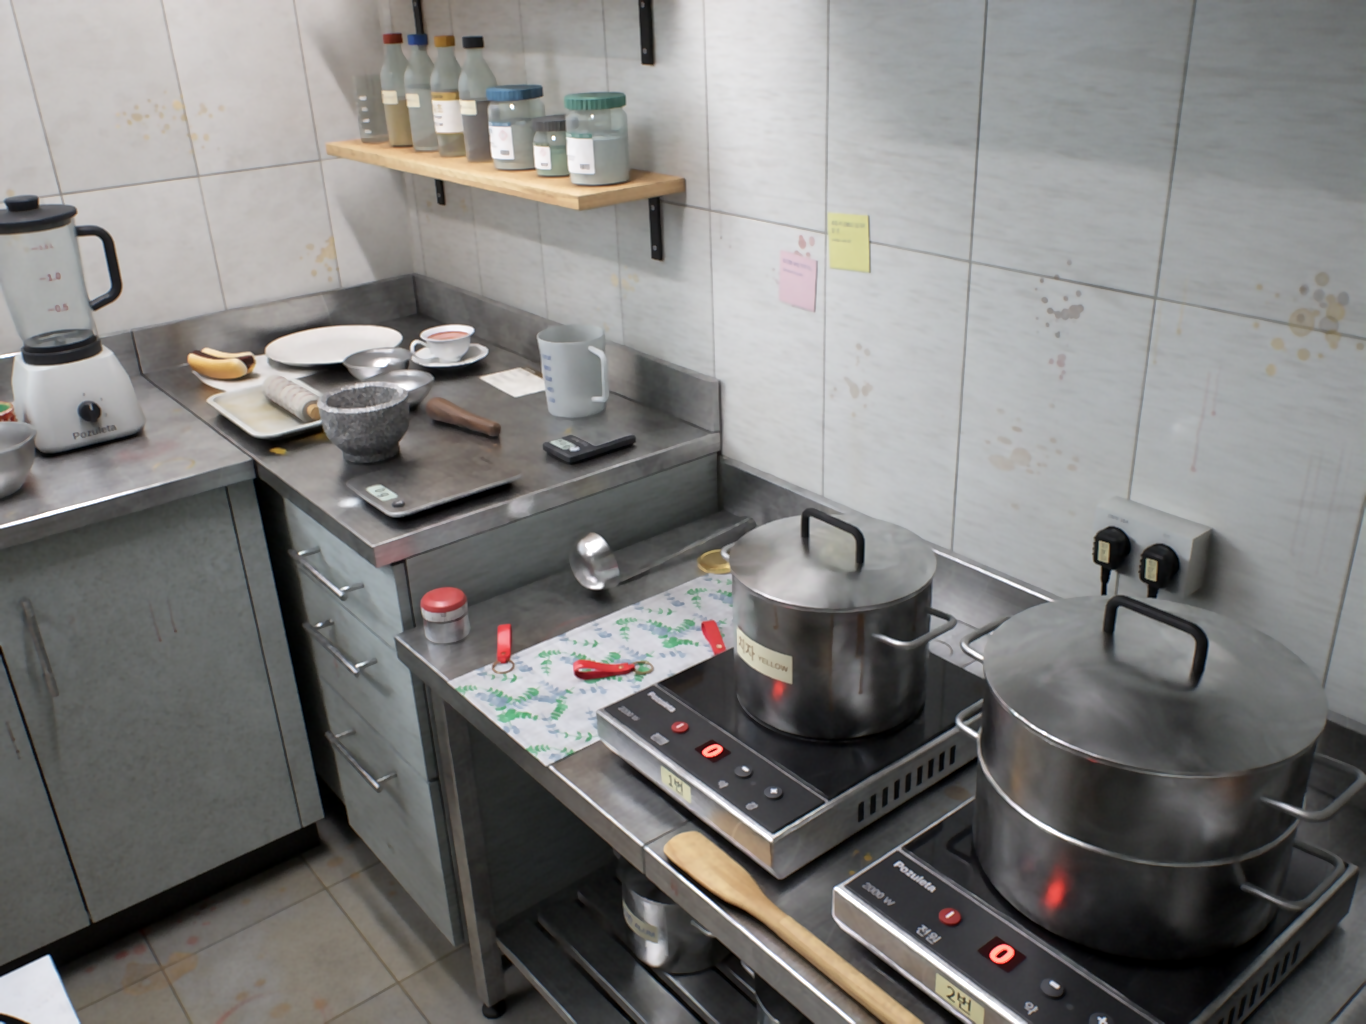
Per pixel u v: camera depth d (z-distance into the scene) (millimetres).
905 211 1514
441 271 2576
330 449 1943
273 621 2061
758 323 1803
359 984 2017
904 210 1514
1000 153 1377
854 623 1211
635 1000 1749
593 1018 1722
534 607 1706
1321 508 1204
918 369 1576
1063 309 1373
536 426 2005
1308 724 940
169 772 2027
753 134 1690
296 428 1976
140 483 1842
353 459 1881
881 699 1260
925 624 1274
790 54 1588
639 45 1828
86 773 1935
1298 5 1082
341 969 2048
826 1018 1052
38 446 1944
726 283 1834
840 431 1731
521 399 2133
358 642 1862
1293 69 1101
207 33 2250
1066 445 1426
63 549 1803
